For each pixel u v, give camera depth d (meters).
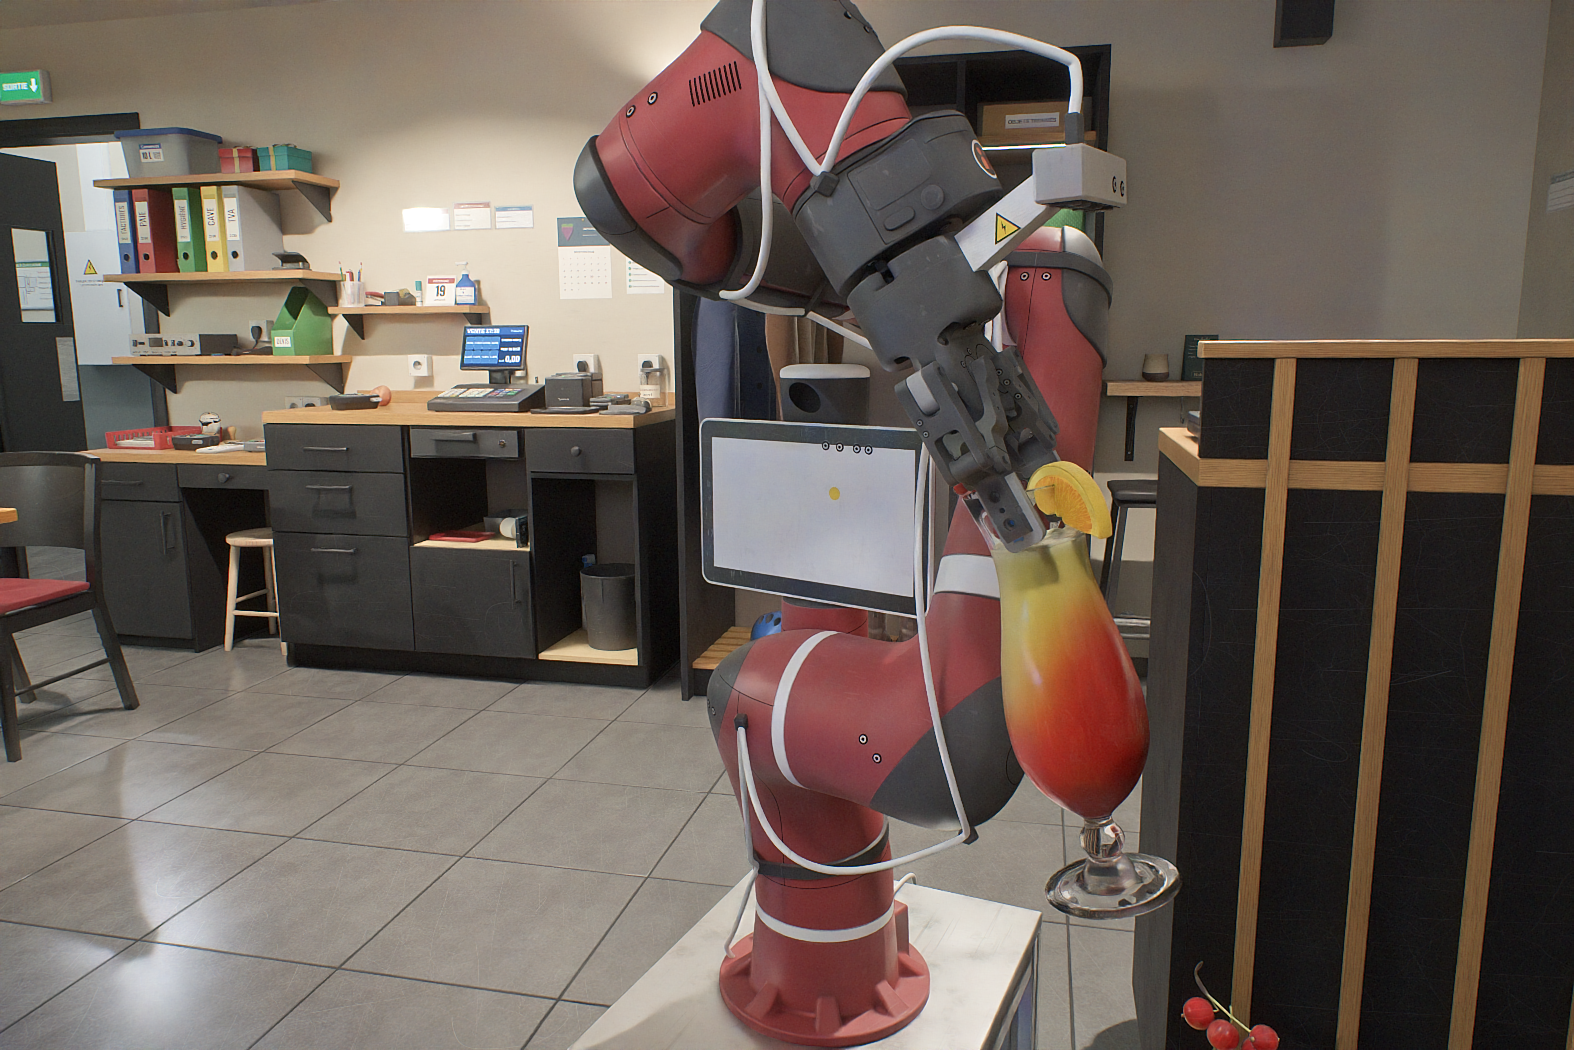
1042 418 0.641
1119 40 3.566
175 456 4.092
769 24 0.572
